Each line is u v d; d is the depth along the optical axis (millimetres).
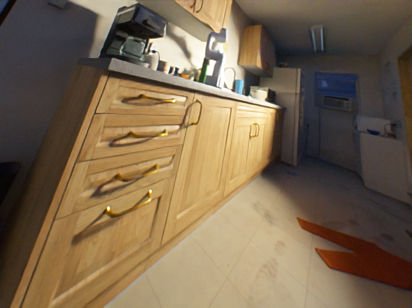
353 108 3082
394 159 2070
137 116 564
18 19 693
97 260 466
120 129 523
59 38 800
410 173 1904
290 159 2331
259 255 845
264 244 919
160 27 815
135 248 560
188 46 1553
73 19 844
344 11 2082
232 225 1007
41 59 749
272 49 2864
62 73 809
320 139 3212
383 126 2378
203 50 1743
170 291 618
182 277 673
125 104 530
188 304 592
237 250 847
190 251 788
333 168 2682
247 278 722
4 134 663
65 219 408
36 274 367
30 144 721
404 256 1057
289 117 2521
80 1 868
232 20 2286
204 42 1758
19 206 596
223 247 847
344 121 3072
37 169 609
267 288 699
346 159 2886
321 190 1765
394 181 2013
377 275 870
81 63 762
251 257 825
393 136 2171
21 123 700
